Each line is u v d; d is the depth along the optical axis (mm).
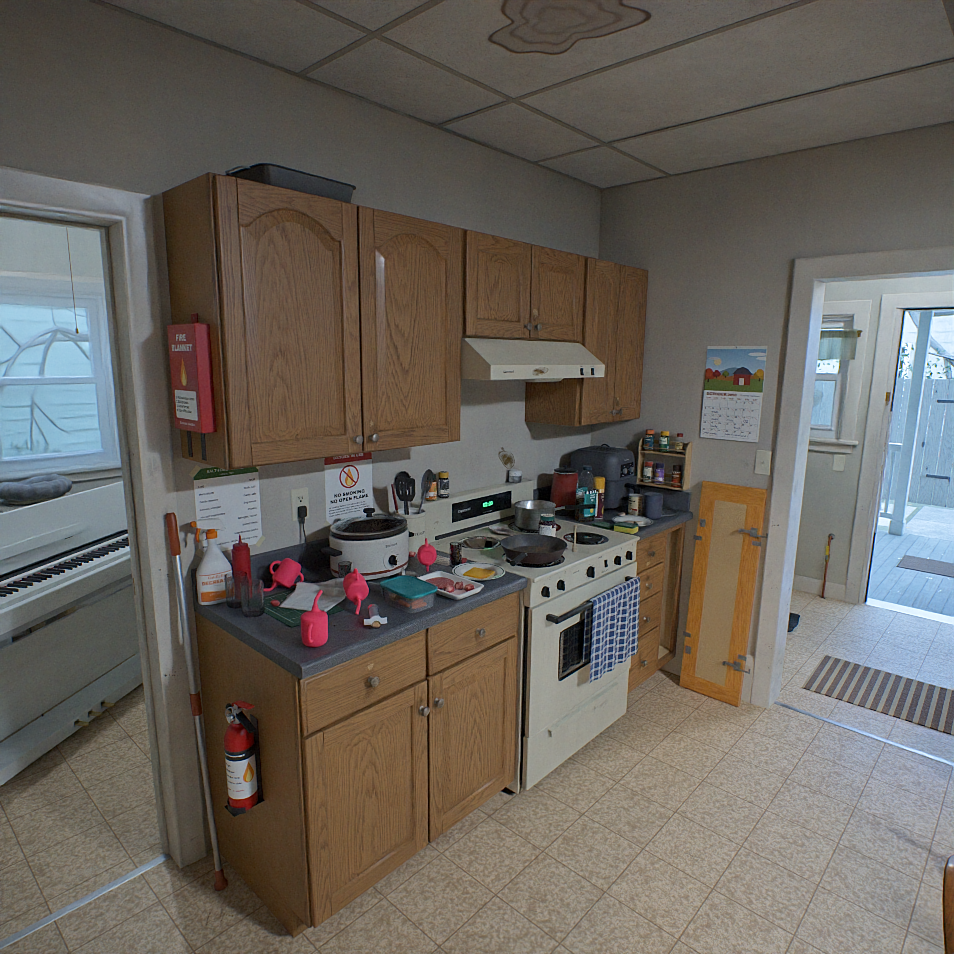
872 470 4235
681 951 1791
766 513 2959
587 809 2366
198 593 1933
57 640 2822
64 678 2869
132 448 1837
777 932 1852
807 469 4526
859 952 1787
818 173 2625
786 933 1849
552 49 1813
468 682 2087
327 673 1645
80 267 3713
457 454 2787
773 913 1917
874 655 3630
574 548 2516
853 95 2091
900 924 1877
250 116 1910
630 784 2508
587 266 2781
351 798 1768
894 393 4141
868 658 3592
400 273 2017
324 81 2045
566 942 1818
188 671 1909
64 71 1552
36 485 3365
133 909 1906
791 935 1842
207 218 1594
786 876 2057
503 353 2336
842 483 4382
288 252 1724
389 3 1584
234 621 1825
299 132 2034
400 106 2249
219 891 1978
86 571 2770
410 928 1858
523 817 2321
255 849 1920
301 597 1991
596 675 2507
